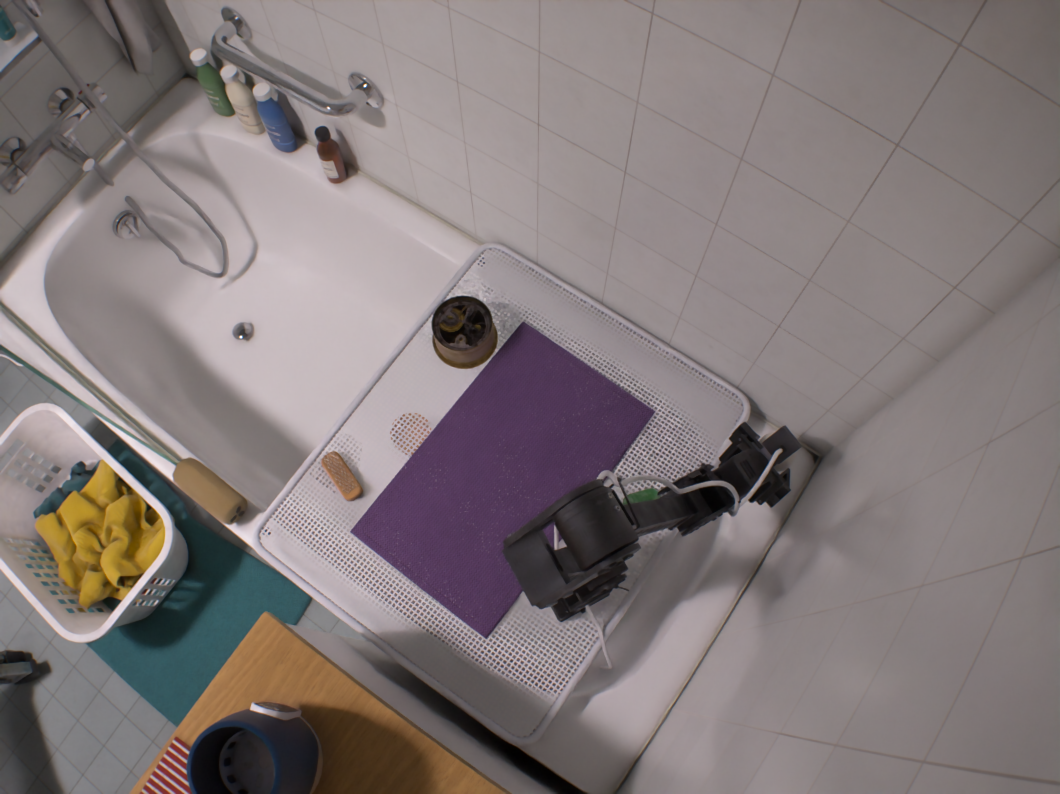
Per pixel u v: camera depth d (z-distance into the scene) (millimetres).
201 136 1721
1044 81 588
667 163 1024
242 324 1985
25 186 1545
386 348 1981
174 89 1755
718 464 1382
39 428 1859
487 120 1200
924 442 851
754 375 1357
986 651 440
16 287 1578
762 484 1145
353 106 1320
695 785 855
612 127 1031
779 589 1108
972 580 522
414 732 990
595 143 1084
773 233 1008
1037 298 732
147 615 1884
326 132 1515
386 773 971
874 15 650
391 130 1419
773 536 1390
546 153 1180
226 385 1950
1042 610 405
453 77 1154
